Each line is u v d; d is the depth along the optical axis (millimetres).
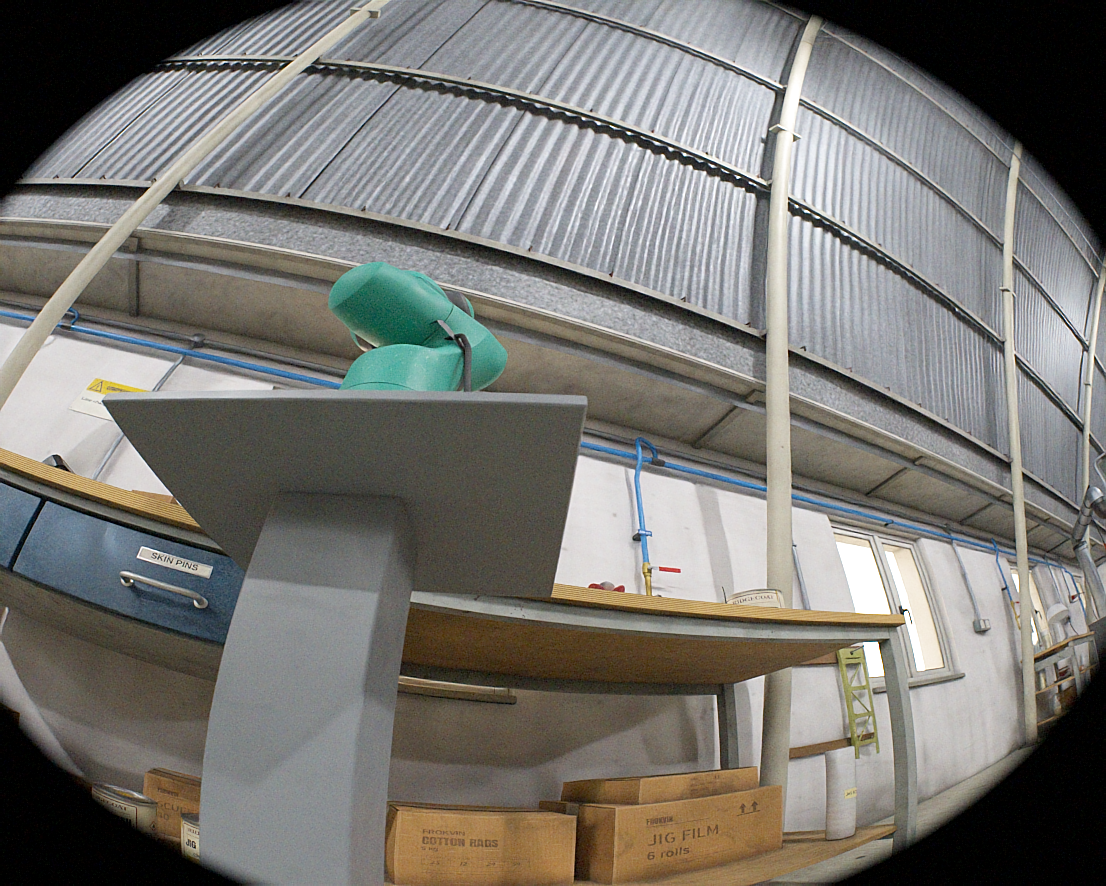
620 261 2046
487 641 983
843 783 763
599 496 1978
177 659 734
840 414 2206
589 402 2205
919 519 2790
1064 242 3139
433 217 1837
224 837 187
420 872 549
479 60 1921
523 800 1080
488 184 1942
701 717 1439
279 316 1819
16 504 527
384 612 354
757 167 2371
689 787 804
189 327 1814
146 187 1440
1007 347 2921
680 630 823
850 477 2620
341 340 1931
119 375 1528
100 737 762
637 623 806
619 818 699
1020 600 2323
